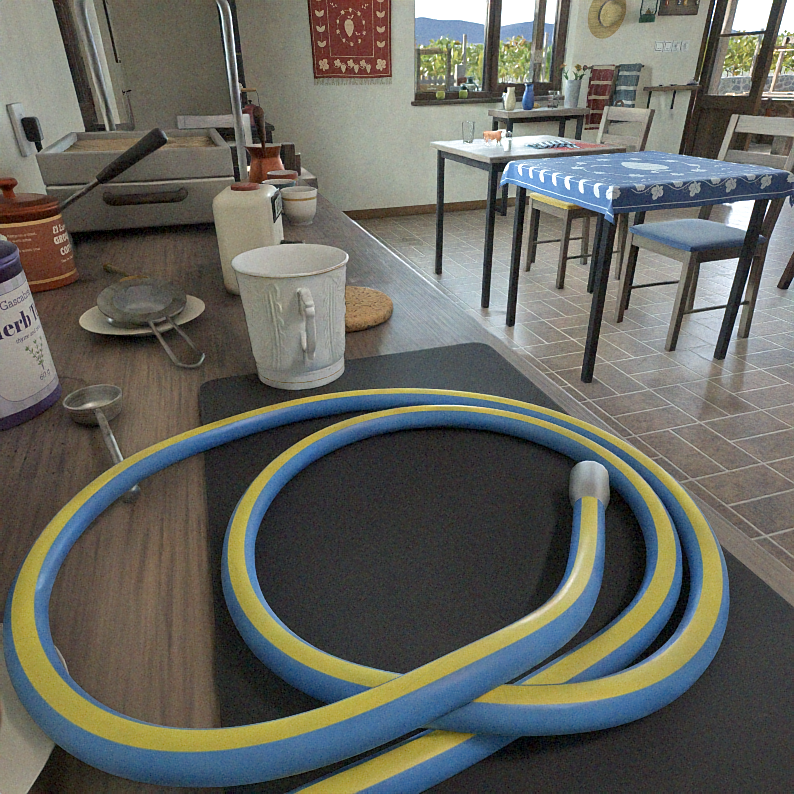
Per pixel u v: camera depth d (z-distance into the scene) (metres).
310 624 0.261
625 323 2.988
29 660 0.216
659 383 2.420
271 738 0.176
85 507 0.300
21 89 1.201
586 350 2.379
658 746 0.213
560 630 0.213
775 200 2.517
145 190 0.868
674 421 2.161
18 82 1.188
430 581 0.281
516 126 5.240
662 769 0.206
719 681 0.235
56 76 1.595
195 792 0.206
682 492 0.313
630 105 5.360
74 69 2.882
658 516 0.297
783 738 0.216
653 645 0.249
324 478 0.354
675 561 0.271
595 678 0.224
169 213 0.890
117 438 0.405
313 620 0.263
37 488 0.358
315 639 0.254
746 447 2.009
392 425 0.389
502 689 0.200
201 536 0.318
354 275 0.720
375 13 4.516
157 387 0.470
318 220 0.988
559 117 5.093
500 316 3.102
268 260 0.471
